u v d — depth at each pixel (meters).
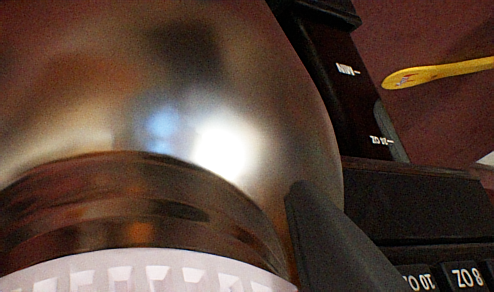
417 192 0.411
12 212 0.097
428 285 0.358
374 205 0.374
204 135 0.105
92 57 0.105
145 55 0.106
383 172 0.397
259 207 0.108
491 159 1.410
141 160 0.101
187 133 0.104
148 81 0.105
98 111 0.102
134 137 0.102
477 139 1.107
